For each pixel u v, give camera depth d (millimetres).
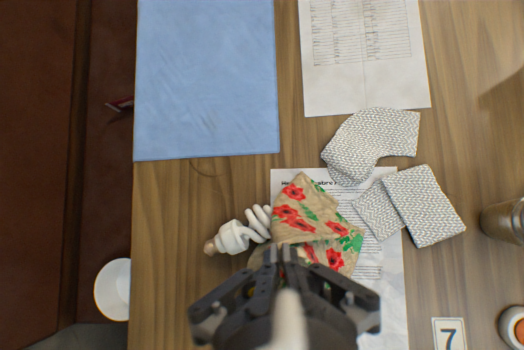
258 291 177
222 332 154
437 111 446
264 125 478
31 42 648
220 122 489
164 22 531
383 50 470
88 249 777
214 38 513
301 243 319
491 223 384
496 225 373
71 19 773
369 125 453
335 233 362
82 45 857
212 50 510
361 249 431
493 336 394
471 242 414
